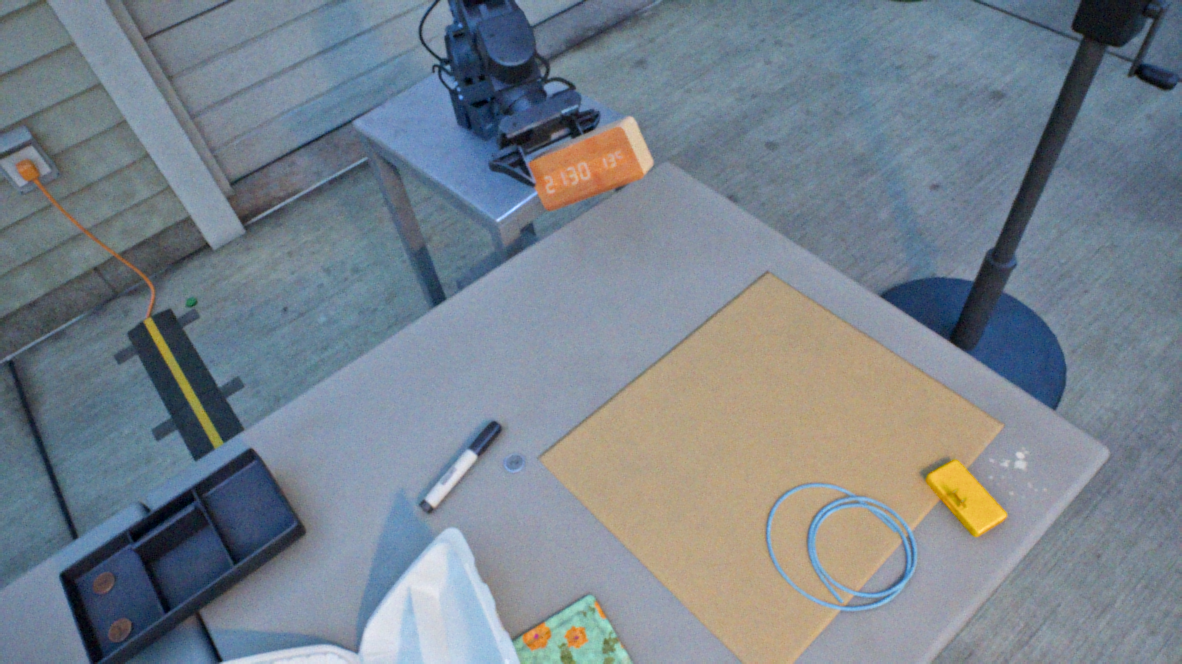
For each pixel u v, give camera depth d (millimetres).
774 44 2729
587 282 1084
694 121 2492
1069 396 1725
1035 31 2635
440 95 1410
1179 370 1737
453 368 1011
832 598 776
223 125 2385
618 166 934
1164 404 1687
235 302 2179
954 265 2002
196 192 2185
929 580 778
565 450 917
